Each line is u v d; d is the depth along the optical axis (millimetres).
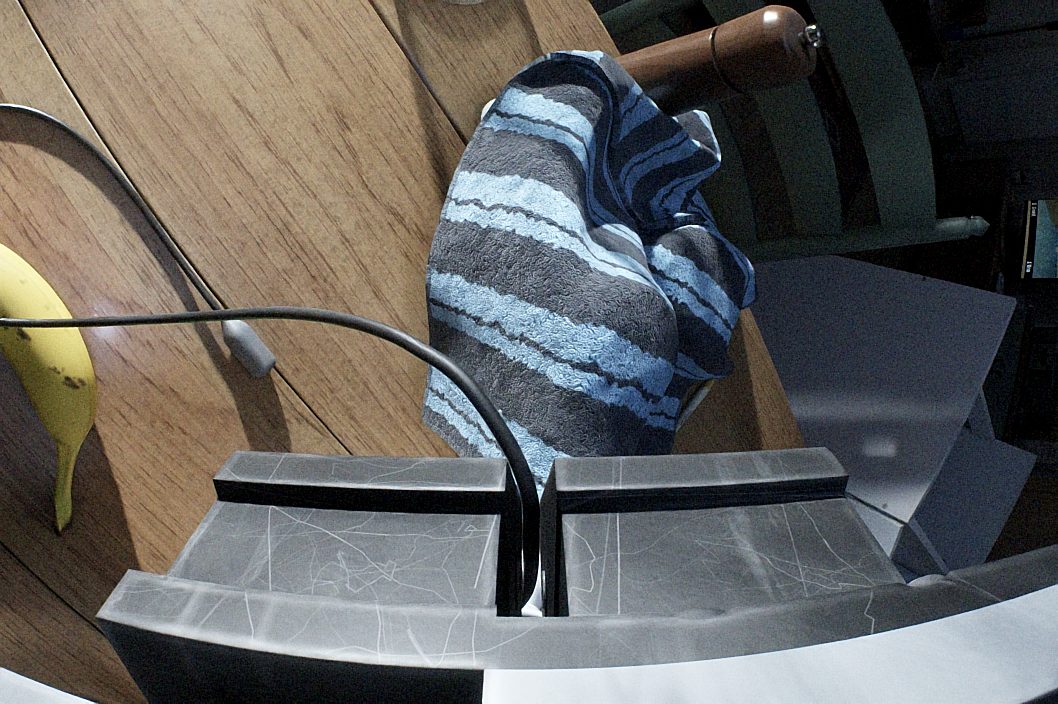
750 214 744
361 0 309
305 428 302
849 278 1148
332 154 306
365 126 316
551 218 252
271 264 289
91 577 230
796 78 293
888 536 842
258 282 286
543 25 388
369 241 321
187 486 264
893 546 833
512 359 259
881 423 941
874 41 523
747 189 731
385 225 327
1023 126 2759
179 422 262
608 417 237
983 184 2759
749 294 438
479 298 272
